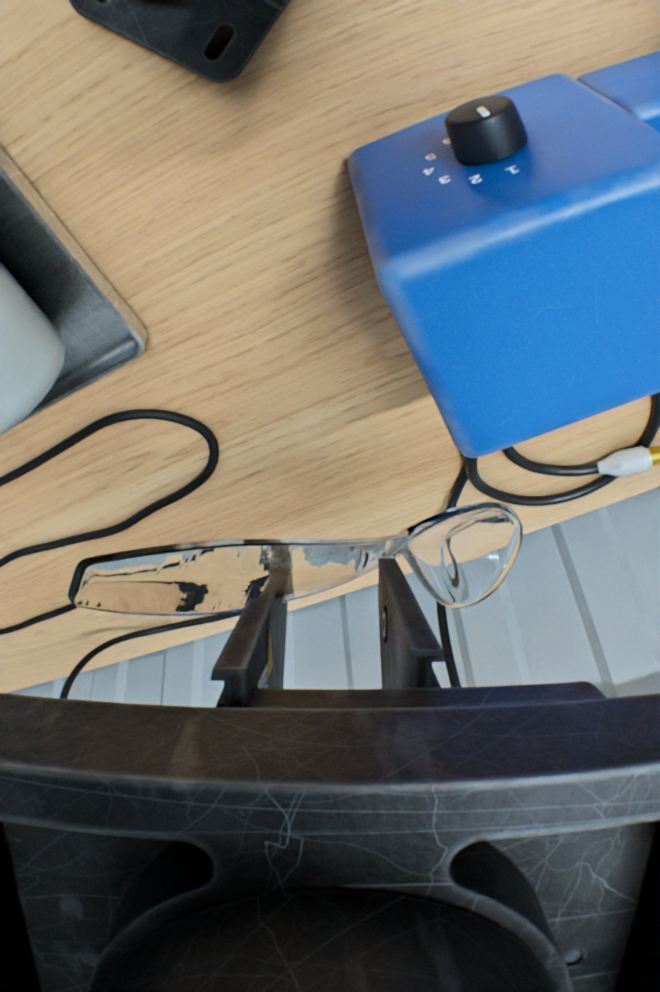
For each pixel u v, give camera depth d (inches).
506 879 2.55
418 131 9.01
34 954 2.85
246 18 7.84
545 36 8.52
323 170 10.24
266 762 2.39
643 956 2.71
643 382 8.16
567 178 6.45
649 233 6.47
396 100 9.36
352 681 20.45
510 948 2.14
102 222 10.52
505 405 8.33
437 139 8.51
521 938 2.30
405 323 7.35
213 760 2.39
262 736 2.62
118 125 9.23
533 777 2.23
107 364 12.42
